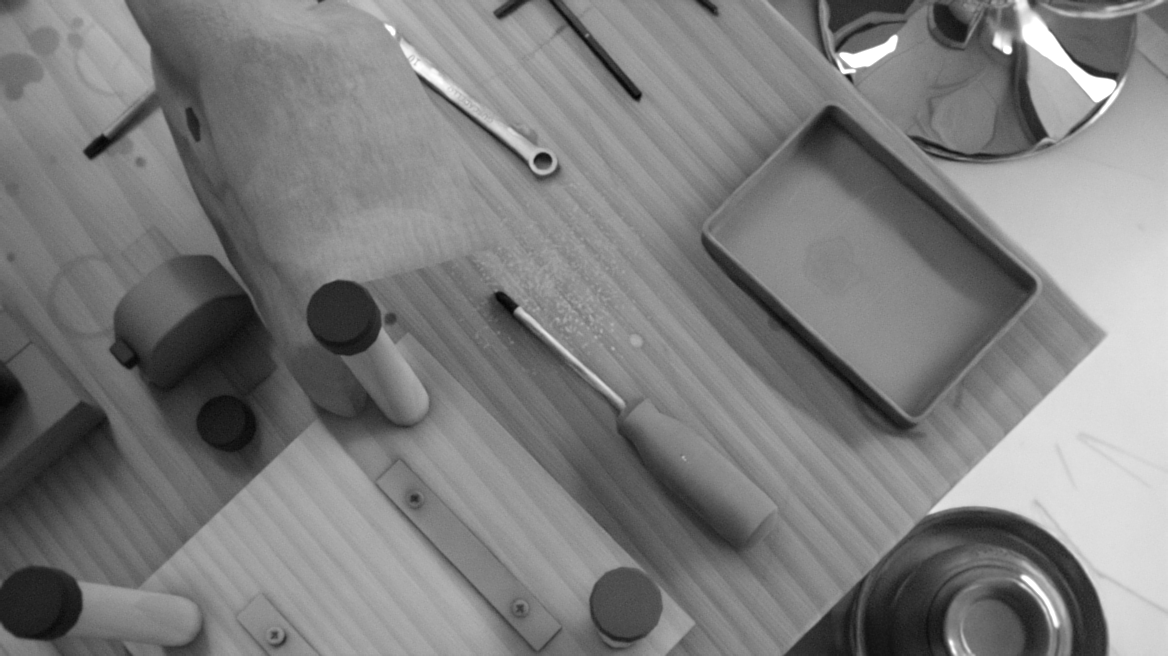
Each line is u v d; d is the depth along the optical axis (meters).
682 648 0.773
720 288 0.819
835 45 1.755
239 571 0.769
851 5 1.758
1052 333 0.810
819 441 0.798
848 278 0.816
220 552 0.772
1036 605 1.315
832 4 1.766
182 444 0.802
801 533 0.786
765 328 0.813
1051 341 0.809
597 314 0.816
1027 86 1.718
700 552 0.785
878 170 0.830
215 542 0.773
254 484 0.780
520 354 0.811
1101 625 1.368
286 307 0.723
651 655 0.757
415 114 0.655
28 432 0.759
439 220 0.631
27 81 0.852
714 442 0.798
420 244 0.624
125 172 0.839
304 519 0.775
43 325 0.818
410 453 0.783
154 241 0.829
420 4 0.861
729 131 0.840
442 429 0.786
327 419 0.788
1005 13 1.686
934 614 1.329
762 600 0.778
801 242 0.821
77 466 0.799
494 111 0.845
